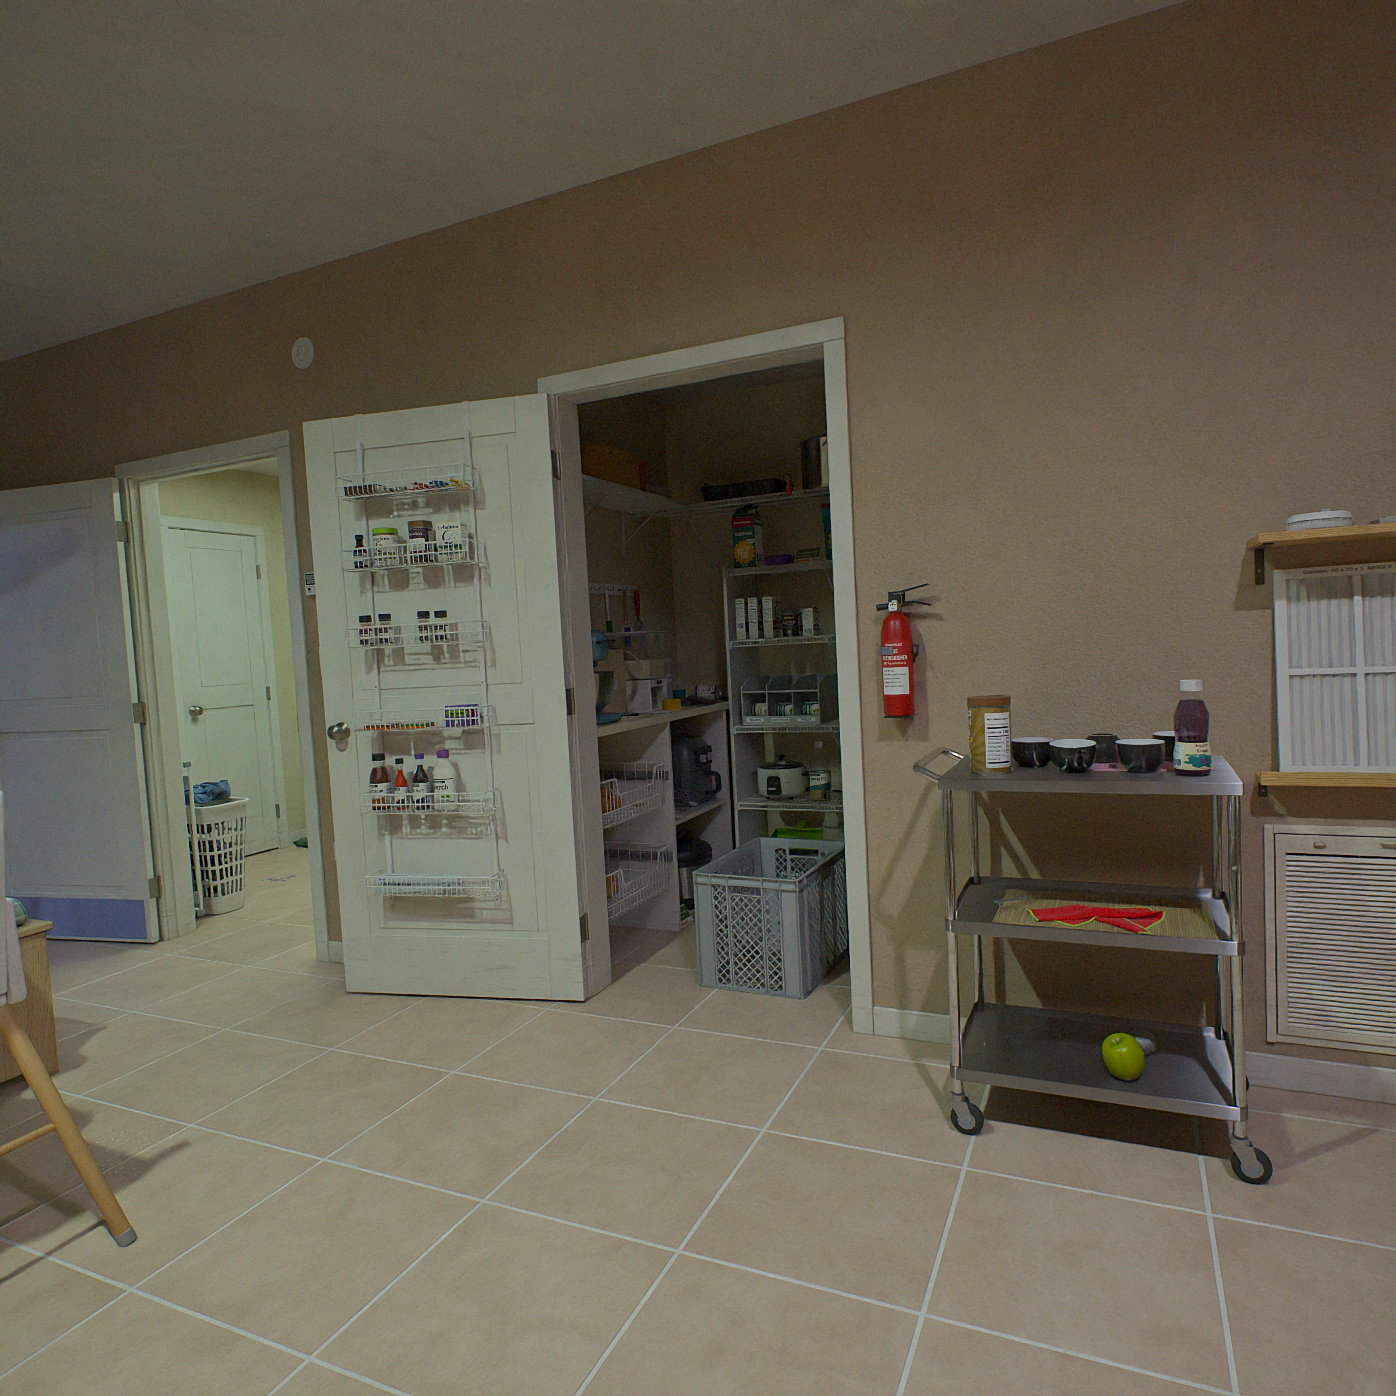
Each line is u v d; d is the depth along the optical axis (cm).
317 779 362.9
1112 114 229.5
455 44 238.8
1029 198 238.9
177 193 302.0
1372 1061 221.9
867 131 254.8
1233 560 226.0
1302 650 219.0
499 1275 176.0
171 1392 151.6
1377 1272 164.5
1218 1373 144.4
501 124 267.3
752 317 273.0
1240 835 187.8
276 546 603.4
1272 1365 145.4
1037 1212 186.4
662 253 283.5
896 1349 152.6
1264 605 224.0
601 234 291.8
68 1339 165.0
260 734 589.0
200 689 552.1
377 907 324.4
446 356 320.9
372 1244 187.4
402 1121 236.7
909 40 234.5
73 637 400.6
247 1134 234.3
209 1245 189.9
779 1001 302.3
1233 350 222.6
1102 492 237.1
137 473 391.5
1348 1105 220.5
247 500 584.1
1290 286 216.8
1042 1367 147.4
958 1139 214.7
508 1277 175.3
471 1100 246.0
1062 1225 182.0
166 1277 180.5
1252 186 218.4
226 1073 270.3
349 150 279.7
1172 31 222.8
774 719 421.2
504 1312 166.0
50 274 352.4
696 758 409.8
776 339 268.9
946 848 212.8
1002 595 249.3
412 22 232.1
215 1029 303.8
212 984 347.4
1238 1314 156.4
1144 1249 173.8
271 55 243.7
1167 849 237.1
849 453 262.9
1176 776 197.5
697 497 471.3
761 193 268.9
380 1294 172.7
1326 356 214.9
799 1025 282.7
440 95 256.6
